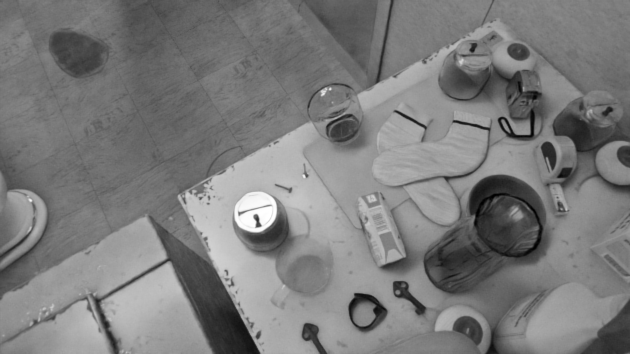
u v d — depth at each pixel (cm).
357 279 58.3
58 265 60.7
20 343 54.8
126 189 165.9
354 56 189.1
